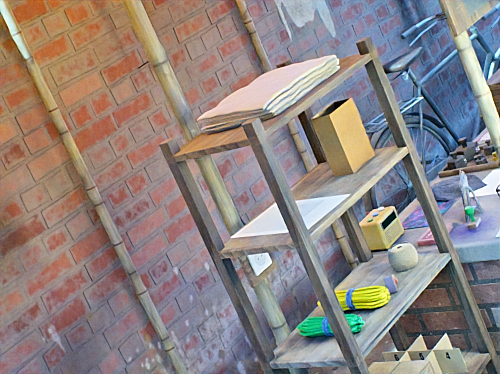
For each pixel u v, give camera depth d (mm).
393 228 3625
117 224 4315
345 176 3192
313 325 3106
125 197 4364
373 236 3596
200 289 4605
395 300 3148
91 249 4199
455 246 3393
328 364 2967
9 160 3974
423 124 5596
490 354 3406
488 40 6728
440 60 6284
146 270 4397
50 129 4133
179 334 4480
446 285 3506
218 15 4920
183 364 4370
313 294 5151
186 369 4484
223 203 3340
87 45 4328
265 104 2846
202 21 4837
